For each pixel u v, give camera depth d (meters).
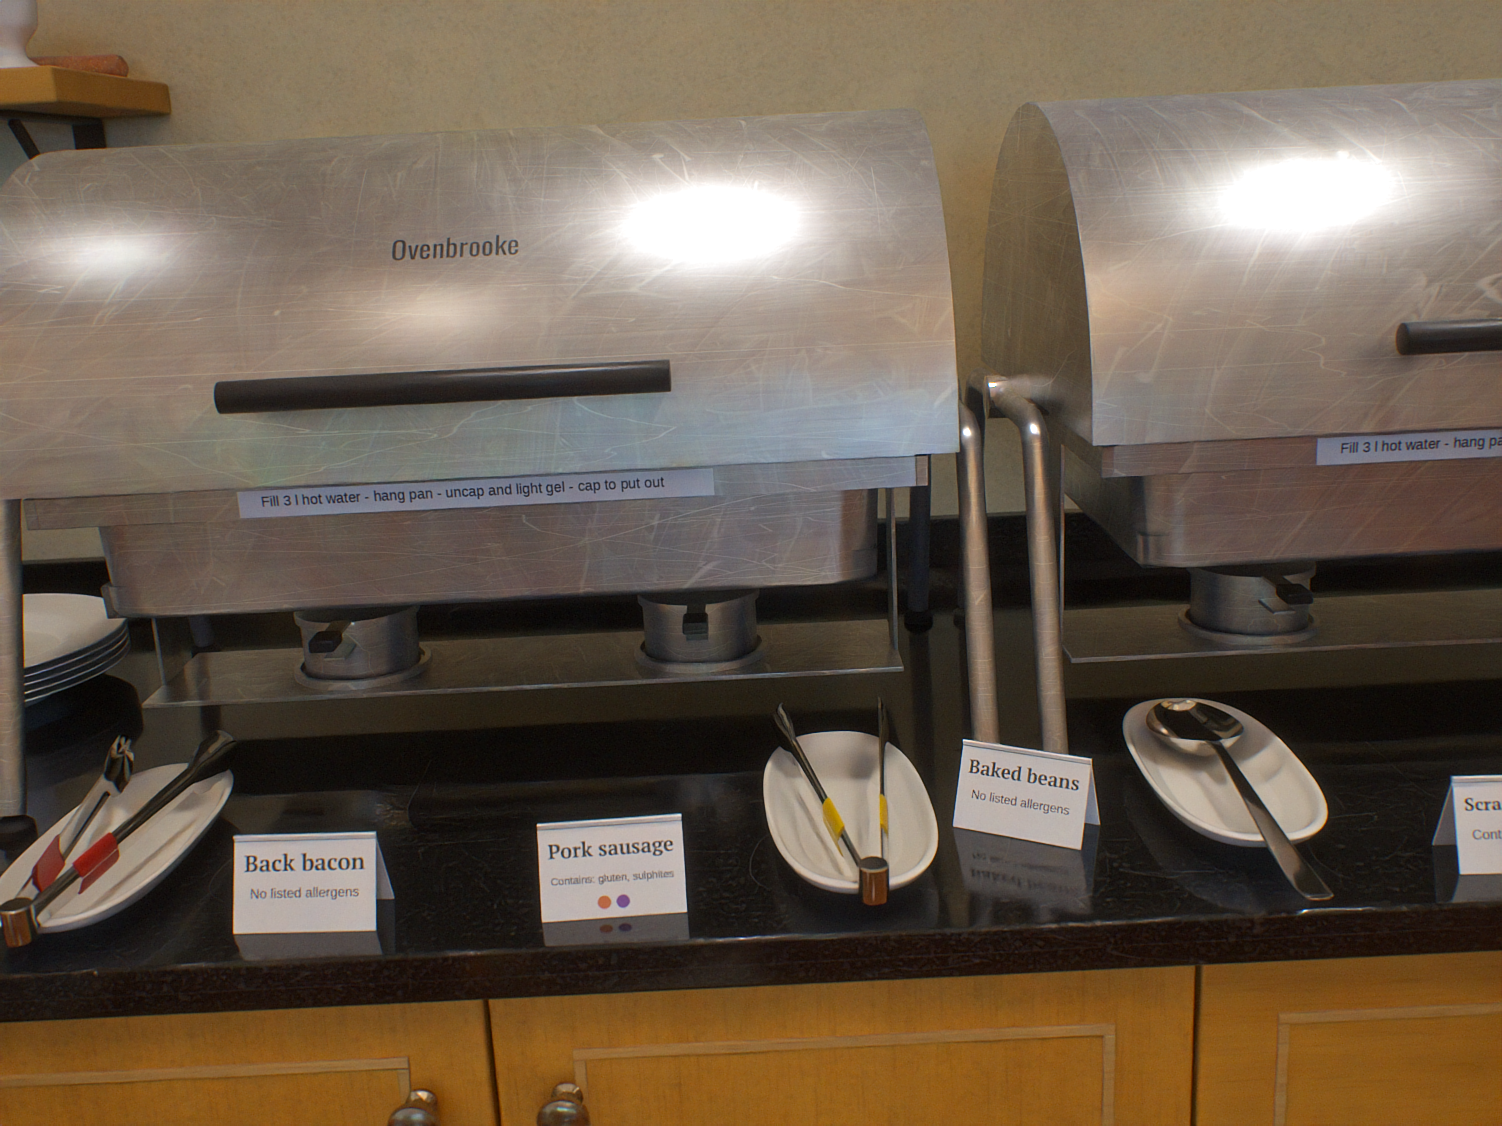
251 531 0.962
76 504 0.941
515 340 0.896
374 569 0.970
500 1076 0.848
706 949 0.797
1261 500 0.963
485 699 1.184
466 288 0.904
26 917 0.784
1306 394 0.894
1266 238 0.904
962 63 1.397
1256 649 1.088
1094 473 1.083
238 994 0.801
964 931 0.796
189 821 0.964
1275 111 0.973
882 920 0.807
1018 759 0.902
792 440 0.898
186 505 0.942
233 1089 0.849
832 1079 0.850
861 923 0.805
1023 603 1.366
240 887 0.831
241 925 0.828
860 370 0.893
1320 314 0.893
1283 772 0.938
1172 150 0.942
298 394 0.849
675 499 0.958
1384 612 1.158
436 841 0.932
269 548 0.965
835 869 0.854
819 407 0.895
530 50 1.391
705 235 0.914
